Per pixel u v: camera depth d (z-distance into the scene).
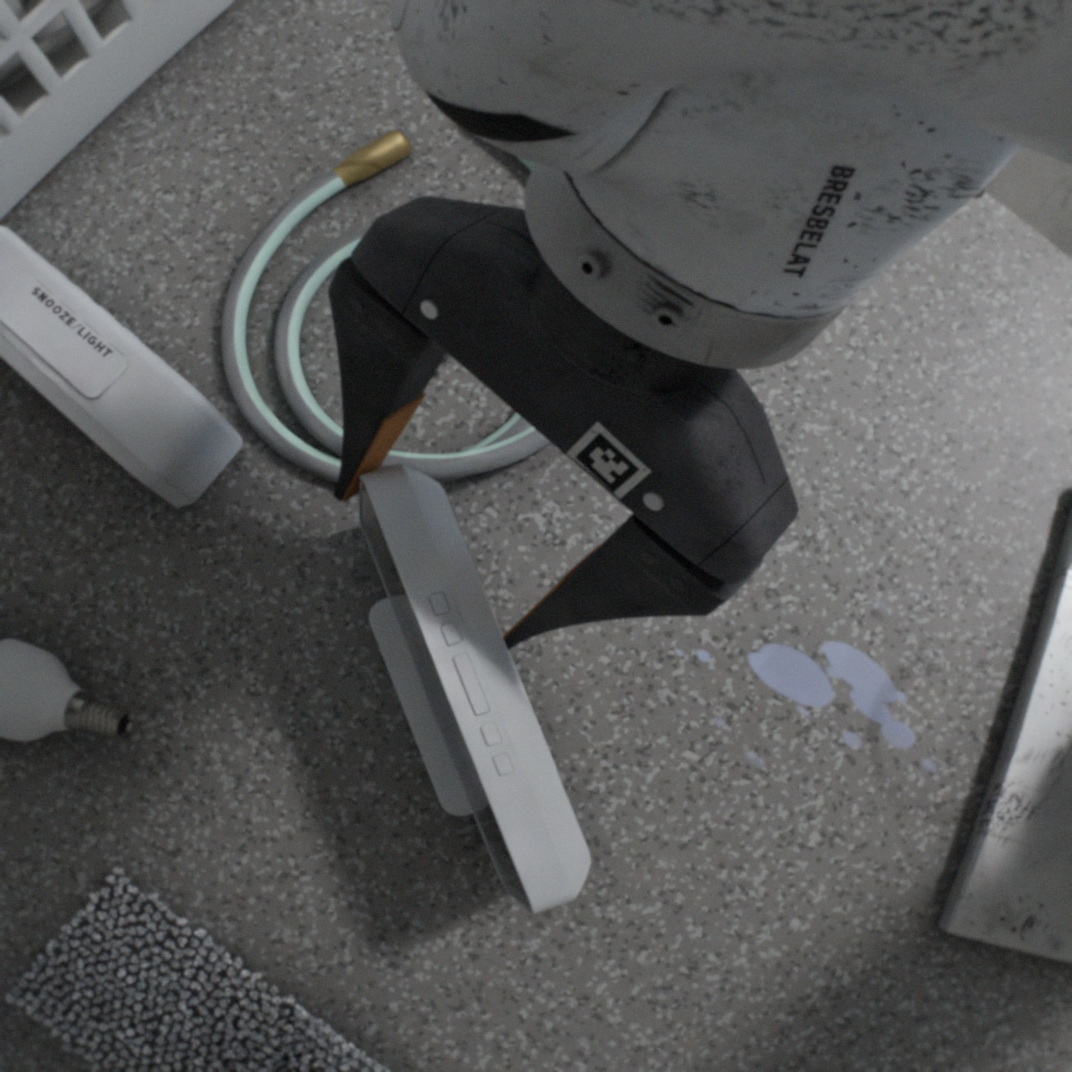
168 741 0.467
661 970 0.446
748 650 0.466
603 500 0.478
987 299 0.487
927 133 0.195
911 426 0.479
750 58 0.134
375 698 0.467
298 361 0.485
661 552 0.323
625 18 0.135
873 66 0.125
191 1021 0.447
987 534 0.470
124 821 0.462
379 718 0.465
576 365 0.282
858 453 0.478
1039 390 0.480
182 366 0.493
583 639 0.469
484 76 0.173
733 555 0.305
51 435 0.490
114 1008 0.449
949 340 0.485
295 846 0.458
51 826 0.462
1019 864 0.432
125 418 0.414
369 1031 0.445
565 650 0.468
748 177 0.206
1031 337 0.484
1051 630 0.448
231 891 0.456
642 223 0.229
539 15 0.146
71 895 0.457
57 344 0.418
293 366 0.482
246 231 0.503
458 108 0.195
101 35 0.520
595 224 0.237
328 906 0.453
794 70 0.185
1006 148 0.202
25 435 0.491
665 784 0.458
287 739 0.466
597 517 0.477
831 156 0.200
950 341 0.485
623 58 0.146
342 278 0.333
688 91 0.188
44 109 0.467
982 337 0.485
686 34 0.132
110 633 0.475
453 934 0.450
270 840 0.458
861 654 0.463
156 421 0.414
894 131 0.195
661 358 0.273
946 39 0.113
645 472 0.302
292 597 0.475
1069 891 0.430
